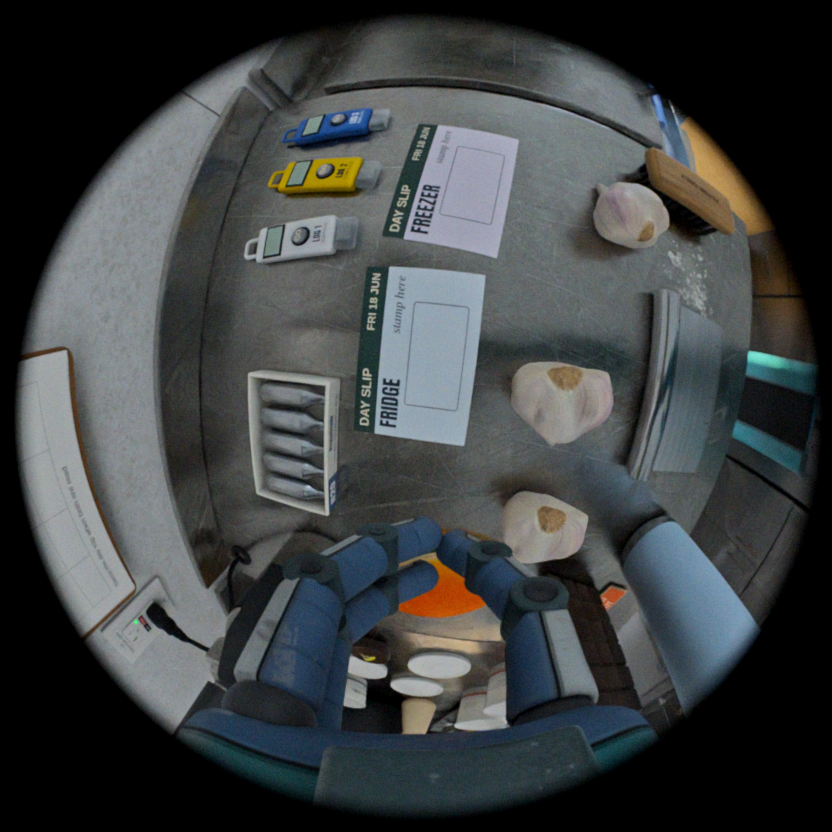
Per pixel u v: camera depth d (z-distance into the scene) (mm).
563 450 213
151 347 179
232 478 266
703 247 140
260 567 300
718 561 666
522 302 190
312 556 68
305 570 61
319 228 180
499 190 166
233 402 242
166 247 155
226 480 269
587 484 218
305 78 145
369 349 211
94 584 85
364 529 89
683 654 81
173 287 170
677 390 183
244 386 236
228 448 257
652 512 216
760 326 571
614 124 135
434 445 226
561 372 162
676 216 139
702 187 92
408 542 89
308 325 214
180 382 212
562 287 183
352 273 200
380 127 159
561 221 168
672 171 98
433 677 348
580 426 158
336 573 62
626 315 179
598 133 129
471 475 228
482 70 133
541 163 154
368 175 168
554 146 145
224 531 294
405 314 202
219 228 195
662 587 144
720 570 628
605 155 137
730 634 57
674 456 197
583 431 163
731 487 734
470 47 116
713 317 158
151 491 197
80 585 70
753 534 501
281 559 219
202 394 246
